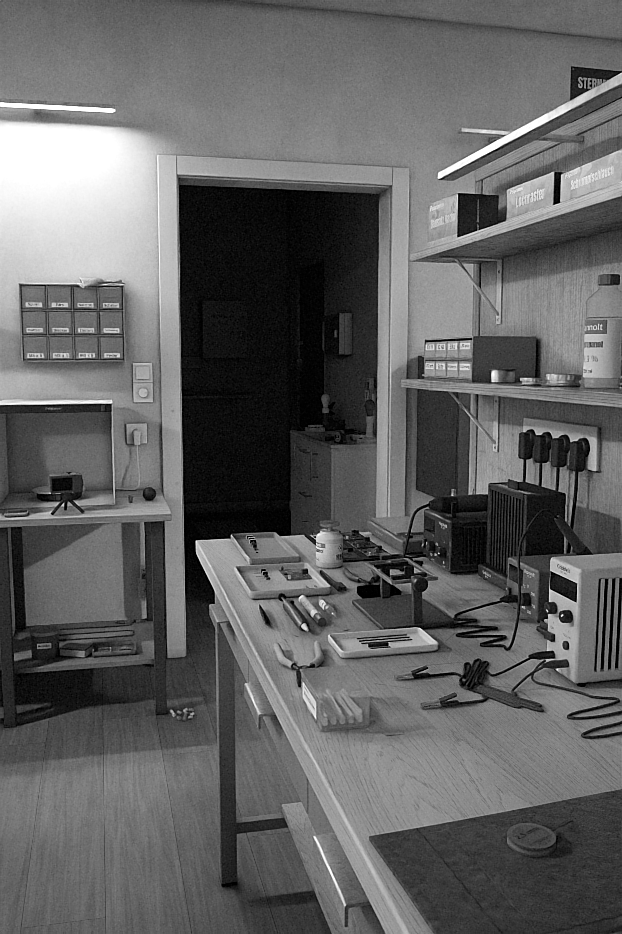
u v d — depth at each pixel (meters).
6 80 3.351
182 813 2.469
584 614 1.118
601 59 3.918
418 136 3.762
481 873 0.713
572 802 0.829
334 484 4.513
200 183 3.670
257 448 7.377
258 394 7.324
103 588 3.678
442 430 3.625
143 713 3.175
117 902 2.053
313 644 1.311
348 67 3.656
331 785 0.873
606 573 1.119
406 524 2.055
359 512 4.561
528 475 1.911
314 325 6.543
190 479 7.275
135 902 2.054
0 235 3.416
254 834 2.360
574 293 1.702
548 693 1.115
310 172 3.656
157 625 3.122
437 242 2.000
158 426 3.651
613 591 1.129
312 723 1.024
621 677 1.143
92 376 3.564
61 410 3.142
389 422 3.880
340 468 4.508
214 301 6.995
